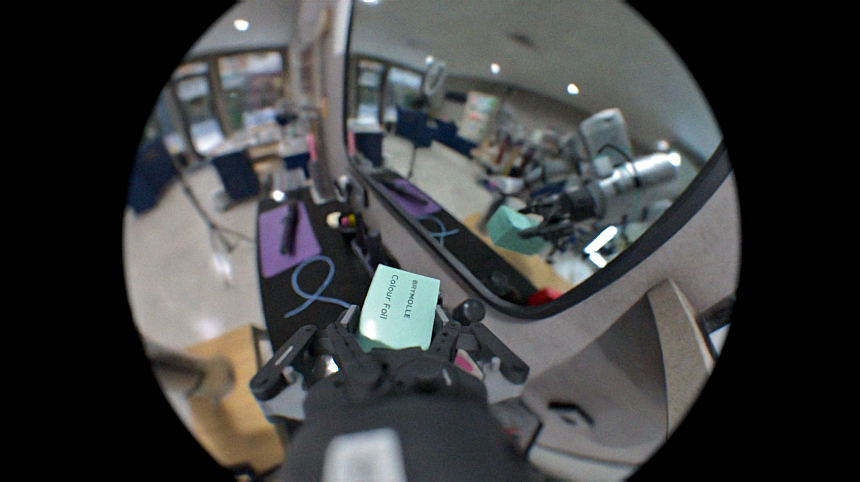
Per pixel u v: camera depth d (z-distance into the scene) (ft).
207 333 1.736
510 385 0.196
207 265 2.661
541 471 1.322
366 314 0.407
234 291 2.674
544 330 0.696
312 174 2.055
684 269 0.196
